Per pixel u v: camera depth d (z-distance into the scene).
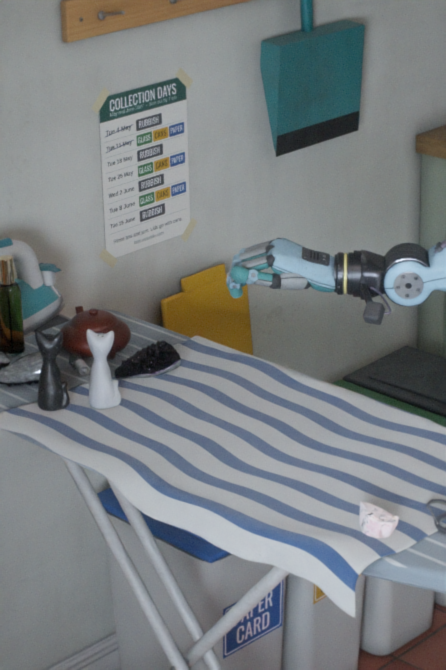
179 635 2.889
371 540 1.947
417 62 3.433
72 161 2.808
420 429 2.221
